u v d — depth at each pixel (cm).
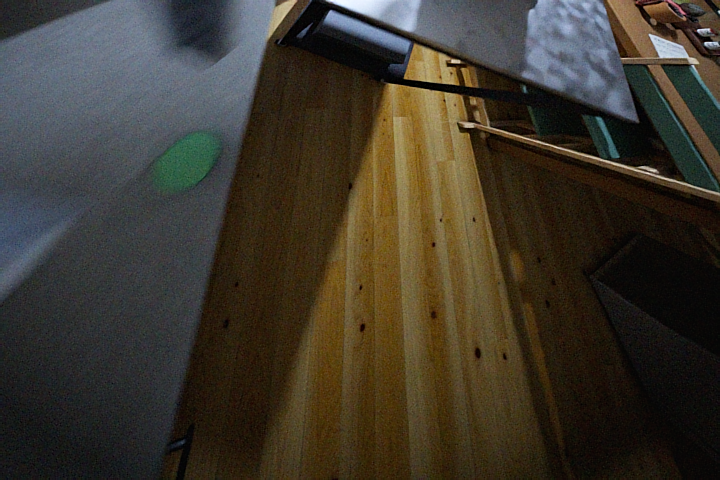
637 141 75.3
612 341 88.0
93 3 18.6
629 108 34.7
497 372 74.7
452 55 32.9
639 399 82.2
